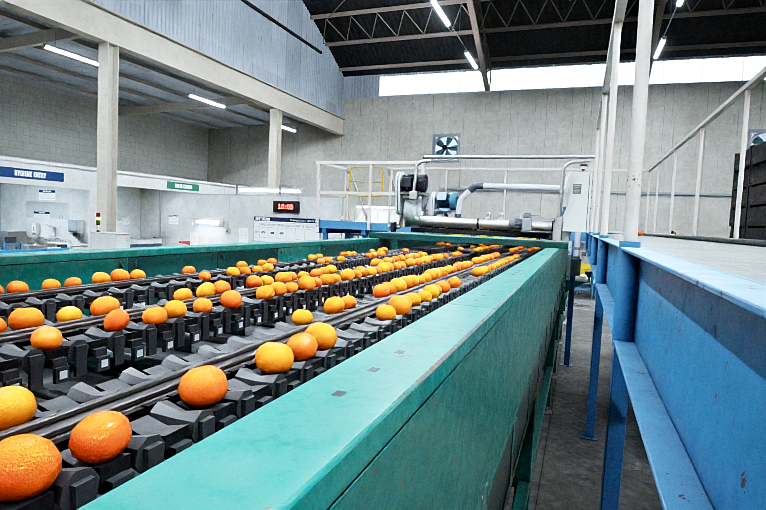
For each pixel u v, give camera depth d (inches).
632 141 41.58
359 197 373.74
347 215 354.75
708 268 19.57
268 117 764.66
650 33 40.74
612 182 645.08
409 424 21.71
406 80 735.64
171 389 30.44
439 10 447.70
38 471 19.00
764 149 150.55
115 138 395.03
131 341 45.88
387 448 19.22
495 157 200.84
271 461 14.56
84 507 11.84
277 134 609.41
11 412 24.46
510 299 52.49
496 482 53.68
